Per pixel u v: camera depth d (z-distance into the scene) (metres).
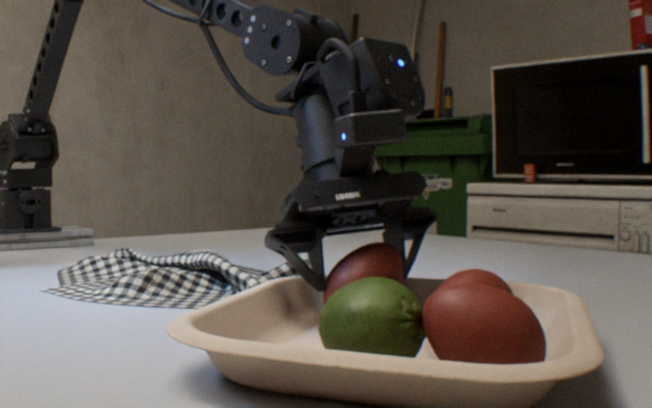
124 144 2.663
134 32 2.666
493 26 2.436
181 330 0.410
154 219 2.729
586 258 0.872
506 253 0.966
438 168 2.139
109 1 2.616
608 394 0.340
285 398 0.386
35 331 0.571
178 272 0.756
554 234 1.457
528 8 2.283
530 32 2.286
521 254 0.947
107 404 0.386
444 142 2.074
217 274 0.783
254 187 2.934
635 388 0.343
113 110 2.638
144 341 0.533
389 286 0.392
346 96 0.533
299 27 0.577
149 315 0.630
